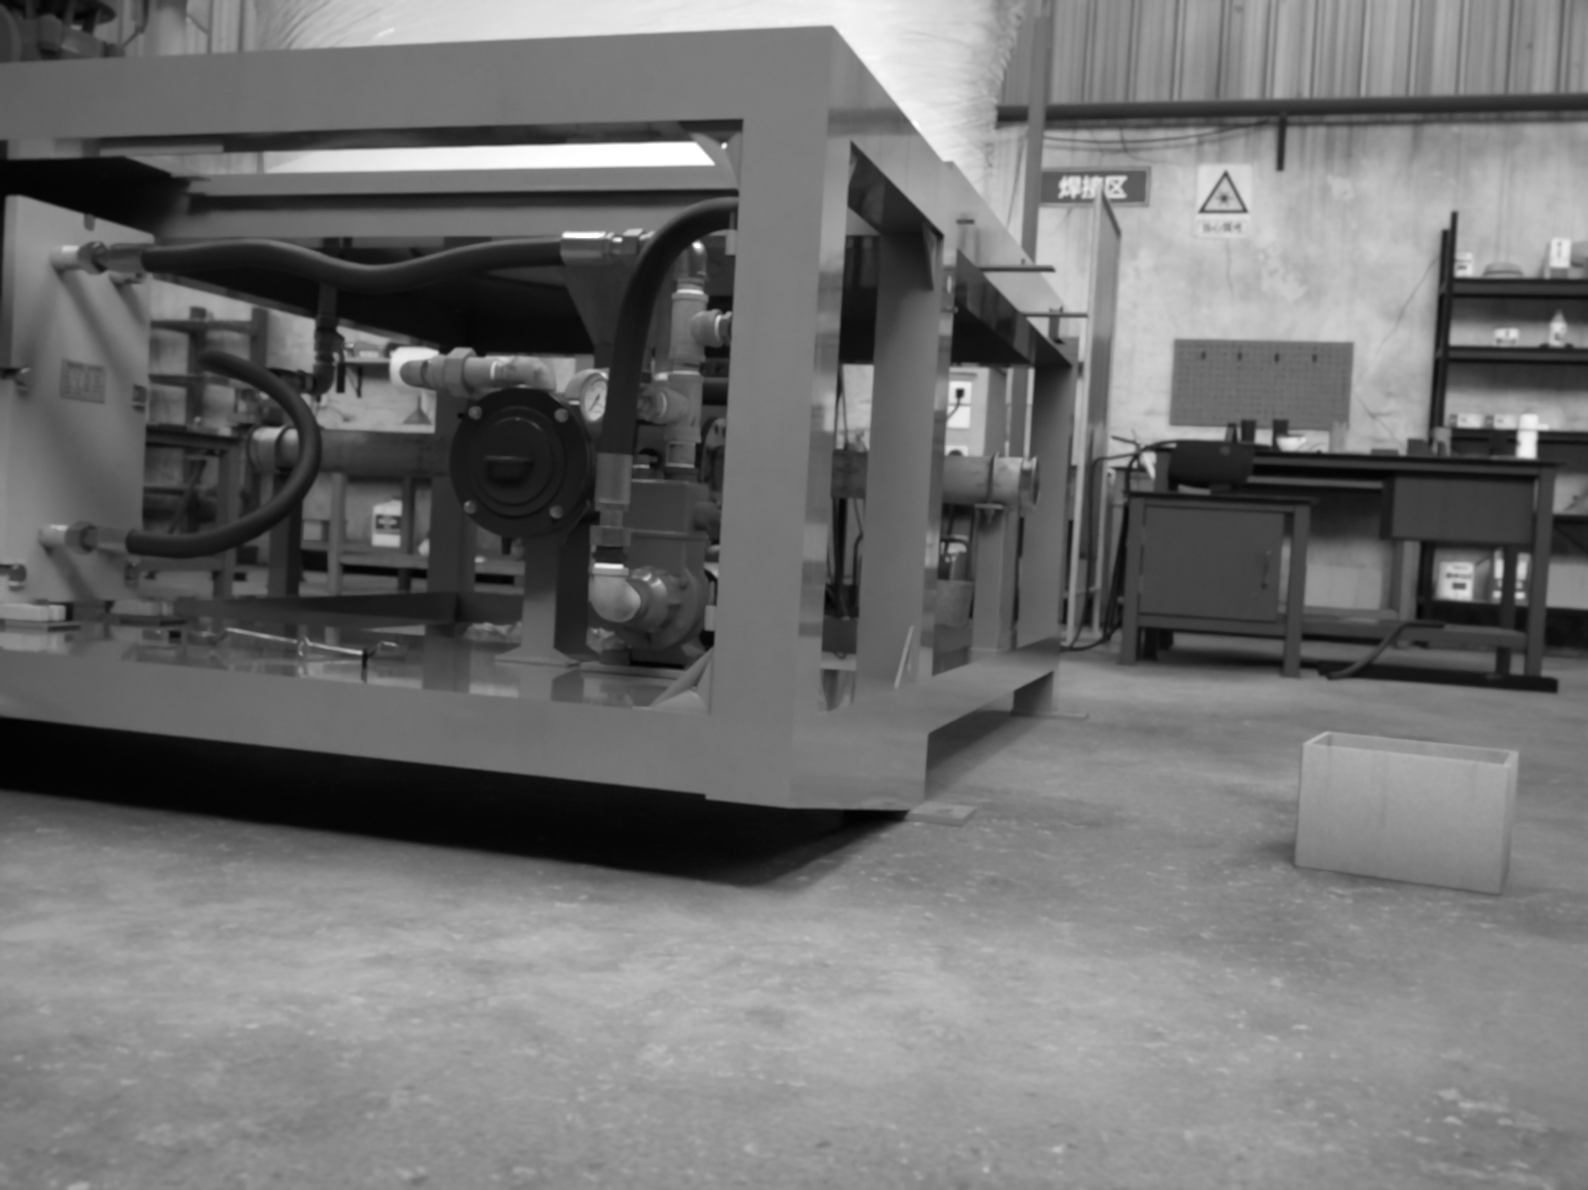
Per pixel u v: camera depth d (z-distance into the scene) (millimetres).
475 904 1528
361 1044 1105
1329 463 5507
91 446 2327
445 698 1680
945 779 2519
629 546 1826
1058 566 3514
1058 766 2746
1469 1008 1355
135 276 2328
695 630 1985
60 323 2250
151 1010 1151
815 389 1564
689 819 2043
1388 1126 1056
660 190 2203
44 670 1835
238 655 1942
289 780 2161
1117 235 6739
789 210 1557
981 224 2348
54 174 2461
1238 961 1474
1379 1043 1241
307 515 10033
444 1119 977
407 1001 1210
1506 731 3811
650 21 2379
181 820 1846
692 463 1975
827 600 9024
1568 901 1830
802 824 2054
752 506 1574
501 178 2292
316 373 3076
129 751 2328
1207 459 5295
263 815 1905
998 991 1330
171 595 6240
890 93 2560
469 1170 902
